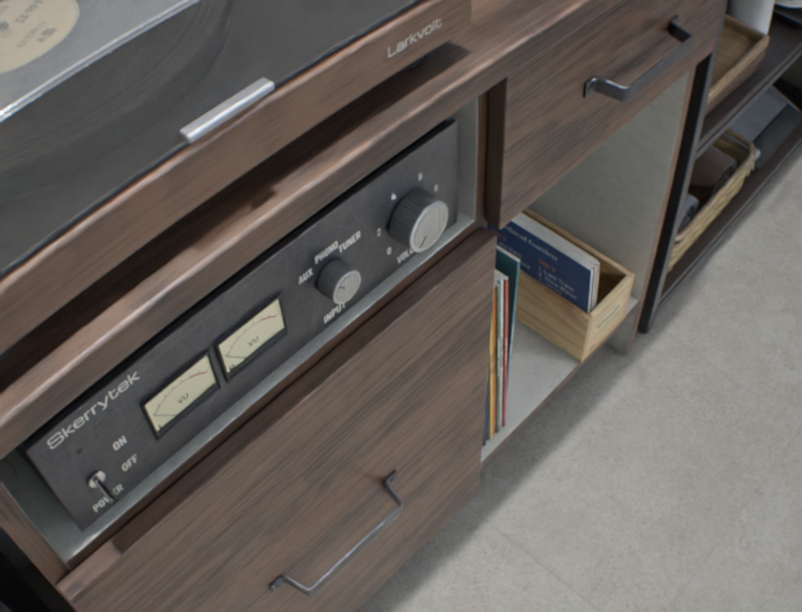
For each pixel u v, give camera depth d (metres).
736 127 1.629
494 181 0.754
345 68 0.526
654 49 0.824
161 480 0.663
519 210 0.800
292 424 0.717
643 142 1.111
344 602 1.041
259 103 0.494
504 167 0.735
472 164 0.744
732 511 1.253
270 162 0.557
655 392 1.385
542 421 1.370
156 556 0.676
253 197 0.540
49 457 0.556
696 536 1.237
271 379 0.709
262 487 0.738
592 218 1.283
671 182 1.138
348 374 0.738
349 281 0.666
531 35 0.625
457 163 0.758
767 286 1.493
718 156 1.430
